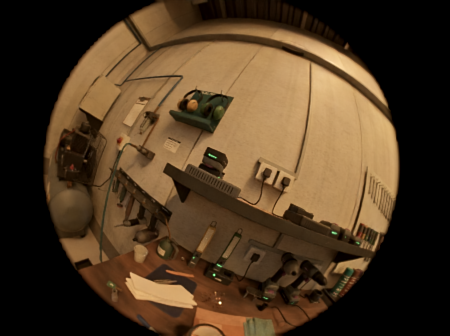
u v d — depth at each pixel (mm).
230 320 169
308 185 539
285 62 748
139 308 112
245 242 536
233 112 695
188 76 856
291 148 595
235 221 568
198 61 903
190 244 574
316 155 561
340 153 527
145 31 952
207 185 349
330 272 361
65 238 343
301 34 912
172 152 705
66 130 548
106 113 1067
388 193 304
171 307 166
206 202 611
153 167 709
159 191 668
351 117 544
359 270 219
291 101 653
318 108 611
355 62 638
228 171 627
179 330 95
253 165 612
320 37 873
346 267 288
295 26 1039
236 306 246
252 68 769
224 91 745
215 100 733
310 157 566
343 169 505
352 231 396
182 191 555
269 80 716
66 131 547
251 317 188
